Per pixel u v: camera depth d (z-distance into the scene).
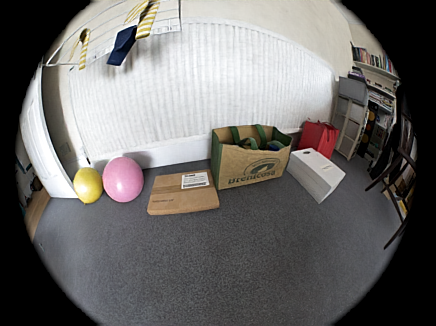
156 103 0.436
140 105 0.413
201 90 0.454
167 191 0.475
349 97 0.456
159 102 0.433
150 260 0.249
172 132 0.527
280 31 0.339
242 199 0.475
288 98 0.554
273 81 0.483
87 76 0.211
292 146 0.873
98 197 0.399
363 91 0.267
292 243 0.281
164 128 0.505
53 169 0.212
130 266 0.208
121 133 0.455
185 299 0.155
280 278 0.190
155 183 0.515
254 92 0.503
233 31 0.304
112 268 0.171
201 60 0.371
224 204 0.458
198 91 0.450
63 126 0.292
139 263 0.229
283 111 0.599
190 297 0.163
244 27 0.286
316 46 0.373
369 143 0.570
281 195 0.472
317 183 0.403
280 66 0.429
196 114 0.509
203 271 0.241
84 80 0.212
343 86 0.463
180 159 0.699
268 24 0.312
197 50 0.343
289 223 0.351
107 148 0.464
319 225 0.304
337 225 0.267
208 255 0.287
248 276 0.219
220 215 0.416
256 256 0.272
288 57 0.395
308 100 0.574
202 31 0.284
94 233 0.257
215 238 0.338
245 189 0.521
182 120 0.512
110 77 0.283
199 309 0.130
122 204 0.428
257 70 0.434
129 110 0.406
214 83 0.449
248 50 0.371
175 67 0.369
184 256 0.280
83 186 0.305
